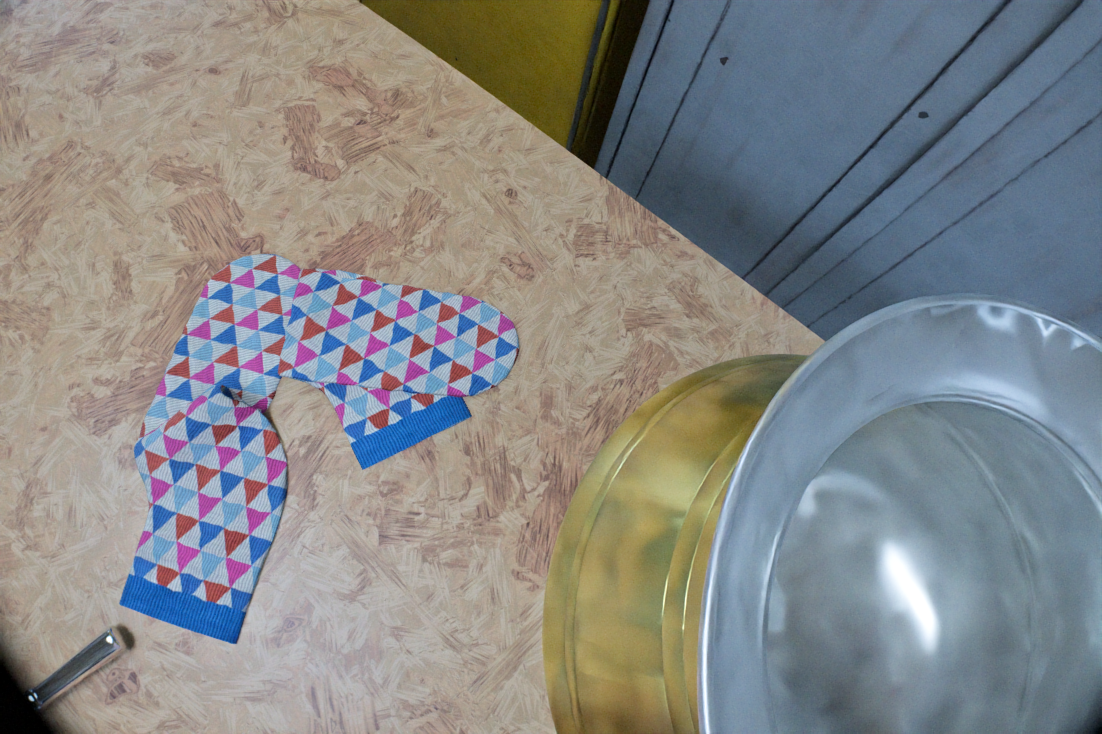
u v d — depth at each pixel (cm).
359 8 53.8
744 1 49.2
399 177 47.2
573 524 28.3
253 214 43.8
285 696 32.2
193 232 42.4
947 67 41.8
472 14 74.3
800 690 36.1
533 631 36.1
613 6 59.9
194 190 43.7
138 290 40.0
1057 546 27.9
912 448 37.9
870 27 43.7
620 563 24.5
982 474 34.4
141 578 32.8
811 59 49.0
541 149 50.7
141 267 40.6
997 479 32.7
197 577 33.5
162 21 49.6
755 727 15.5
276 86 48.7
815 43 47.8
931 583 37.3
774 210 64.5
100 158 43.3
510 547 37.9
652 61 60.4
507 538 38.0
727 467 23.6
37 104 44.2
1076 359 21.8
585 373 43.4
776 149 58.4
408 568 36.3
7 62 45.3
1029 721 27.5
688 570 21.6
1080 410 22.0
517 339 43.3
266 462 37.0
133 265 40.6
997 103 40.6
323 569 35.4
